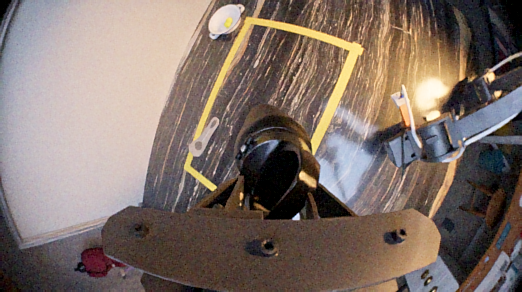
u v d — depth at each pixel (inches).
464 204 31.74
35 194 13.24
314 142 22.18
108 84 21.16
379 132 18.55
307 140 6.27
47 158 14.98
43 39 7.08
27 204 11.40
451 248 33.12
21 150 9.59
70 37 11.11
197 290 2.28
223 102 27.46
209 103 28.63
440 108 14.20
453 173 13.73
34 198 13.03
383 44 16.75
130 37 19.92
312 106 21.91
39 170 13.73
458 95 12.32
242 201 4.29
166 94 33.14
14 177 8.50
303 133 6.20
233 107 26.76
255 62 24.69
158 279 2.26
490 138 20.90
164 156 34.59
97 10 12.23
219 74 27.48
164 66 29.05
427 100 15.05
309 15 20.47
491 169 20.37
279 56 23.09
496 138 17.60
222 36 26.83
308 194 3.42
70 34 10.83
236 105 26.51
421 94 15.38
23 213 10.31
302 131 6.21
